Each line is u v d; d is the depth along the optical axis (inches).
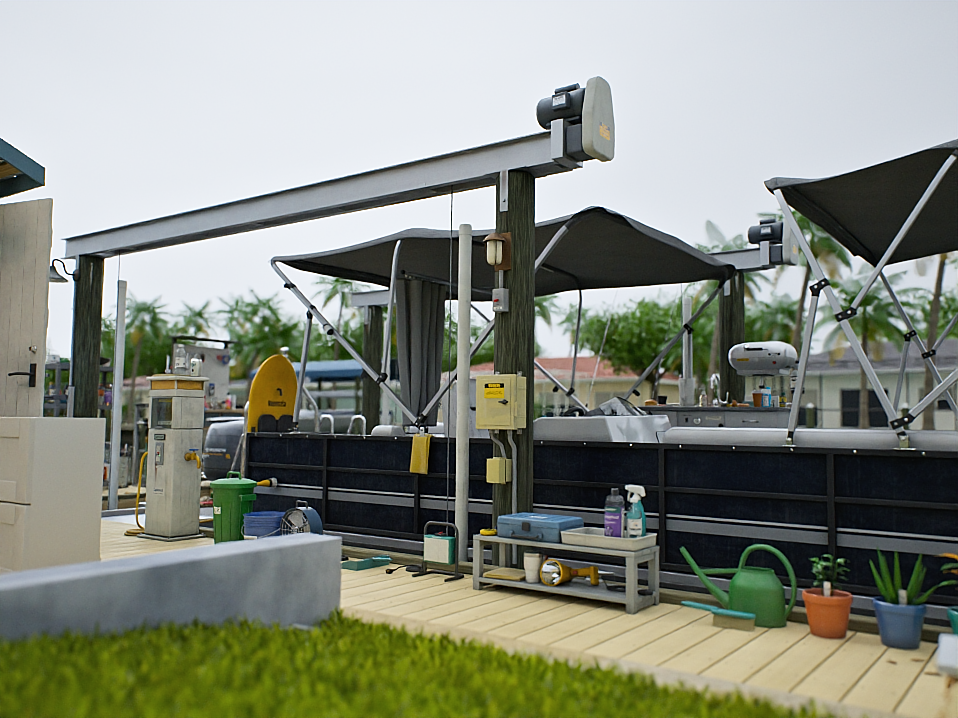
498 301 171.60
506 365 171.99
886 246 229.49
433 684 75.18
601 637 118.24
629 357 1678.09
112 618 90.87
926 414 1192.95
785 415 246.21
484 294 321.93
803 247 159.23
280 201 219.40
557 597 144.82
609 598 135.02
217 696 65.25
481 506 200.49
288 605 110.70
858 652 112.56
